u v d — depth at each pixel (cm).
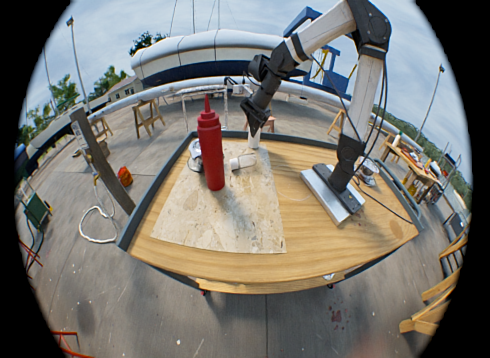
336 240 22.7
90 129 45.8
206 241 22.9
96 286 49.5
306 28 17.3
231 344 50.4
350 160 23.4
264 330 56.7
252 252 21.8
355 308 54.6
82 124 38.3
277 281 18.4
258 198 31.1
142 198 25.4
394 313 35.3
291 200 31.1
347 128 22.0
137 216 23.1
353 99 18.8
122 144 245.0
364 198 31.6
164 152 203.3
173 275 34.1
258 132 44.5
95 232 83.0
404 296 39.2
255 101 36.9
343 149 24.0
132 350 31.6
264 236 24.1
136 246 19.9
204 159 26.3
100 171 59.5
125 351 28.6
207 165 26.9
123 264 72.5
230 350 47.7
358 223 25.2
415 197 107.1
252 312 65.2
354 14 8.3
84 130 40.9
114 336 31.8
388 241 19.8
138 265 76.1
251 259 21.0
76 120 32.1
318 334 49.8
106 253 73.2
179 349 43.3
